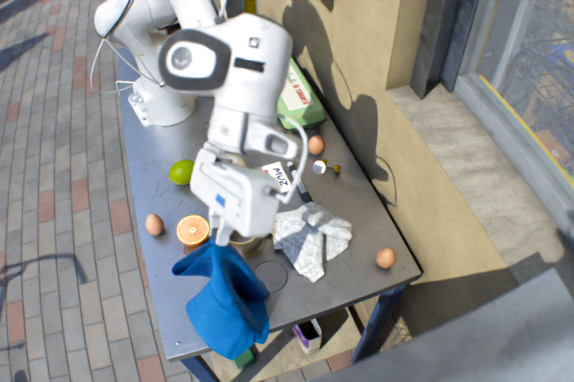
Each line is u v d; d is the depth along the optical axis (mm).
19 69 2709
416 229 907
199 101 1219
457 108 838
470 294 750
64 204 1967
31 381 1419
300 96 1126
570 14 523
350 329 1435
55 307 1632
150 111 1125
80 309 1637
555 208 658
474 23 735
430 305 929
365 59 908
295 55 1377
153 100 1101
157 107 1117
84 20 3074
